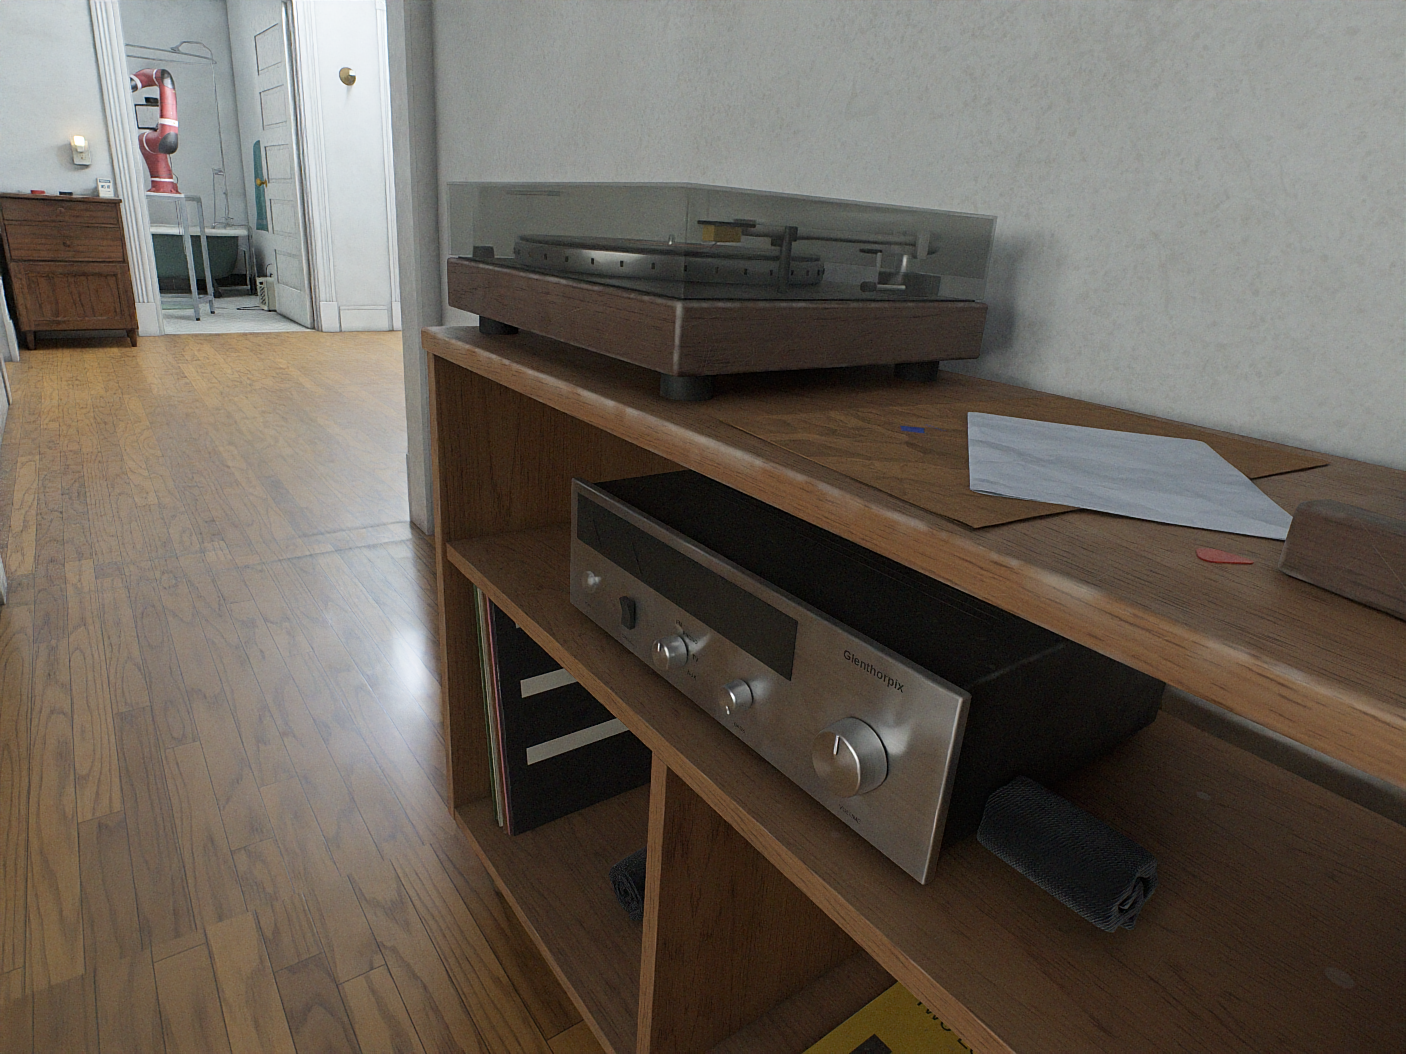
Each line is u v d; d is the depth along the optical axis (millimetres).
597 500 716
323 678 1566
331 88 5229
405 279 2109
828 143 997
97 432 3012
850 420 559
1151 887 458
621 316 593
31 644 1606
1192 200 687
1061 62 757
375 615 1819
